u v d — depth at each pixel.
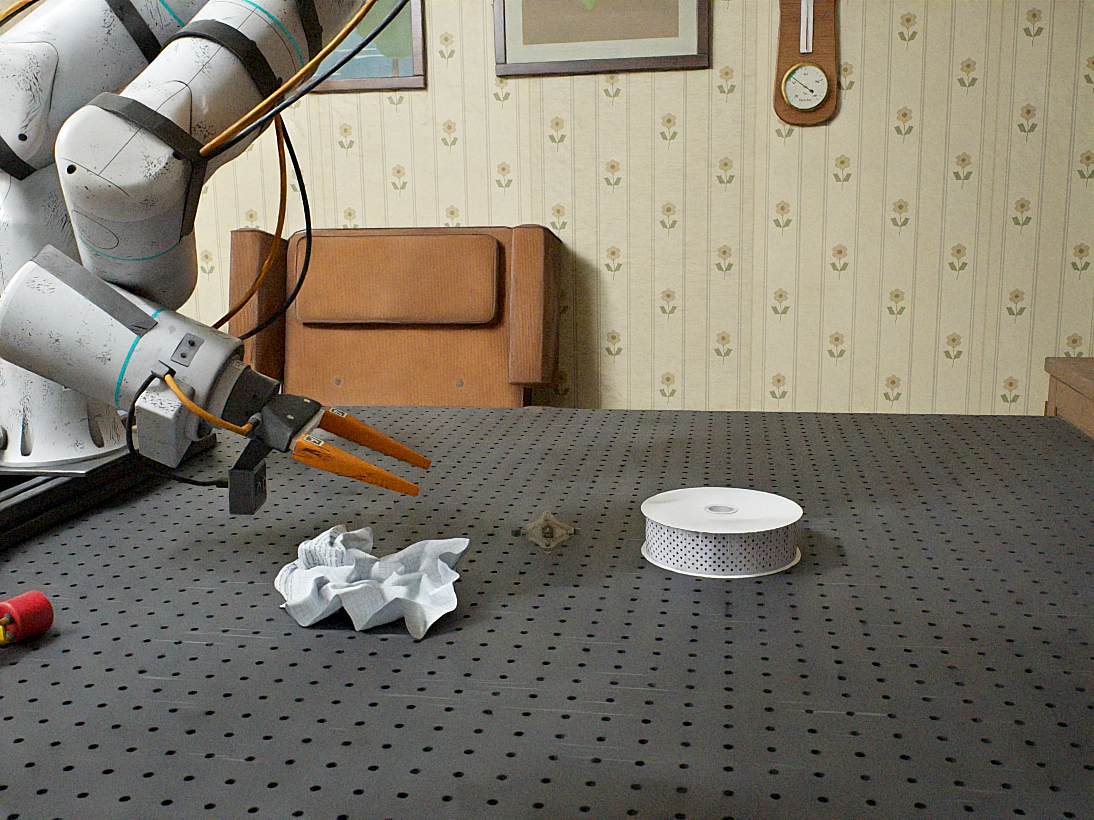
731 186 2.500
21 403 1.131
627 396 2.643
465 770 0.605
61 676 0.732
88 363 0.890
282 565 0.949
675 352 2.600
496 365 2.540
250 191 2.712
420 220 2.648
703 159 2.499
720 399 2.603
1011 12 2.321
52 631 0.810
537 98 2.539
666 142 2.507
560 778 0.595
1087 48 2.308
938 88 2.378
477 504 1.128
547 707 0.678
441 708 0.679
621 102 2.507
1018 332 2.450
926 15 2.353
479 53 2.543
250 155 2.693
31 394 1.130
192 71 0.883
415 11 2.529
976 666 0.724
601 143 2.534
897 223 2.450
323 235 2.578
